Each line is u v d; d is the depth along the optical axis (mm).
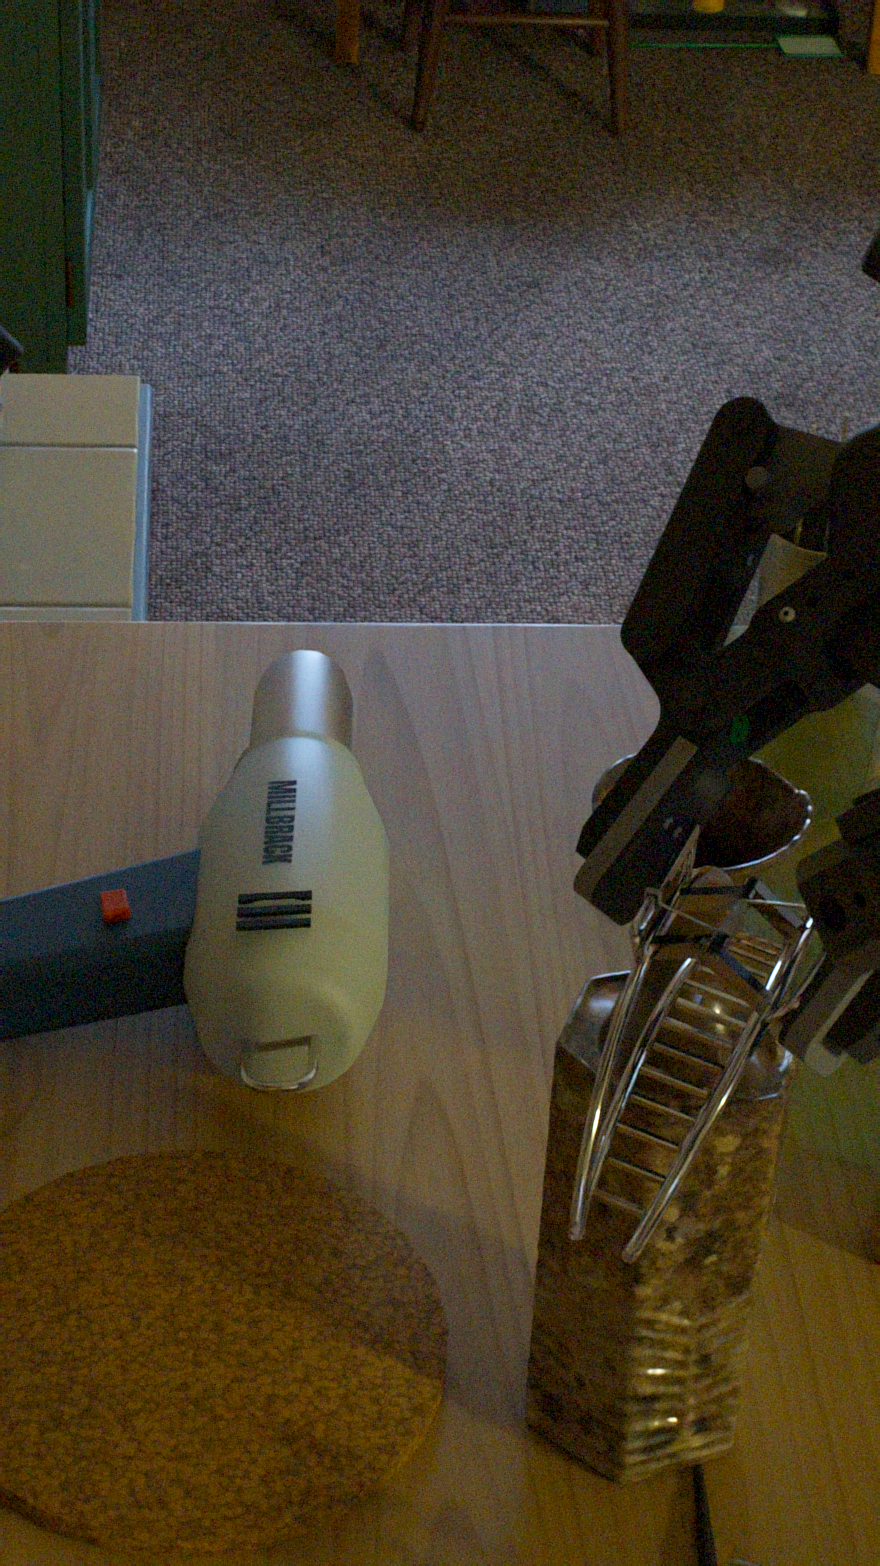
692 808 579
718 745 576
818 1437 845
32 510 1320
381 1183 921
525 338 3026
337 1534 808
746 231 3264
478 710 1139
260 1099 950
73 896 966
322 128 3435
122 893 956
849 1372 866
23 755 1099
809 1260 903
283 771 987
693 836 578
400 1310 867
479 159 3386
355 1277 877
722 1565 806
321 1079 934
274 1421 829
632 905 583
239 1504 804
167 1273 874
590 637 1185
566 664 1168
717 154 3432
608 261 3184
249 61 3588
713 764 575
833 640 591
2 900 969
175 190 3275
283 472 2776
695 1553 809
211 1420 828
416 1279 877
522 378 2954
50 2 2591
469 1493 822
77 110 2672
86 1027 975
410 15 3599
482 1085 961
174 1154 916
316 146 3392
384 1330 860
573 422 2885
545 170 3370
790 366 3006
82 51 2690
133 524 1316
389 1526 811
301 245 3177
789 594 566
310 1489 810
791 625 563
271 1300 867
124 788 1085
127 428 1386
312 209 3253
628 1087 567
